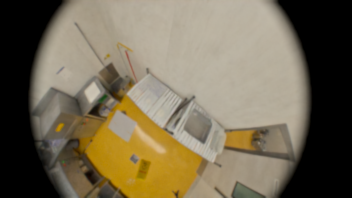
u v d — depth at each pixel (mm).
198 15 239
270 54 131
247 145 2305
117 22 555
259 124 372
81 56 687
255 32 132
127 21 490
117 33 743
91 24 525
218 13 181
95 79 1193
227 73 378
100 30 720
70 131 620
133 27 529
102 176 1009
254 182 374
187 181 1462
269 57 141
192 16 259
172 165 1617
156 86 933
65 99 589
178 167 1617
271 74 168
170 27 381
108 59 1284
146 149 1667
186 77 679
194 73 580
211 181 1005
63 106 496
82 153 1043
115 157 1359
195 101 870
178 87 893
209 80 525
